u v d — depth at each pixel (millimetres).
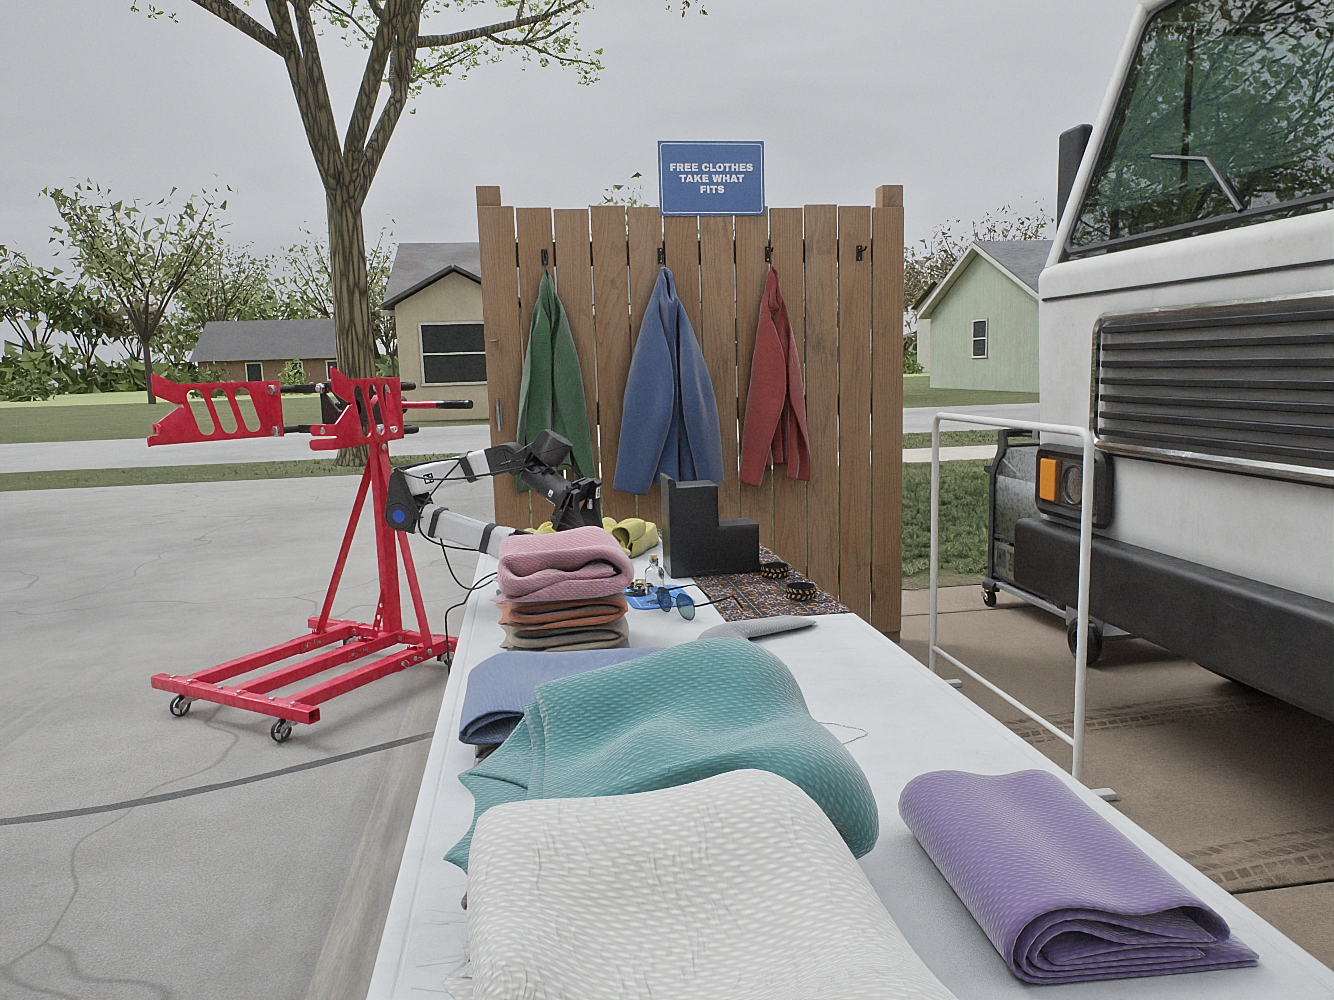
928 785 903
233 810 2581
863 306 3657
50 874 2274
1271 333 2094
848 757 714
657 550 2394
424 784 1077
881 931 441
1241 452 2215
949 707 1263
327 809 2570
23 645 4280
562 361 3391
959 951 745
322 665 3513
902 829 940
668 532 2070
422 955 761
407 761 2871
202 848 2378
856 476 3752
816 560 3776
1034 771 932
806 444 3577
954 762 1092
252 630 4413
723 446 3649
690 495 2048
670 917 473
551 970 429
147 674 3801
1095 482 2807
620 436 3457
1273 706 3094
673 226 3500
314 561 6006
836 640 1580
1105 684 3347
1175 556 2482
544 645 1414
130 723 3262
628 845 499
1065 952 704
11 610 4951
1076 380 2855
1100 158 2900
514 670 1168
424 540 6634
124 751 3017
